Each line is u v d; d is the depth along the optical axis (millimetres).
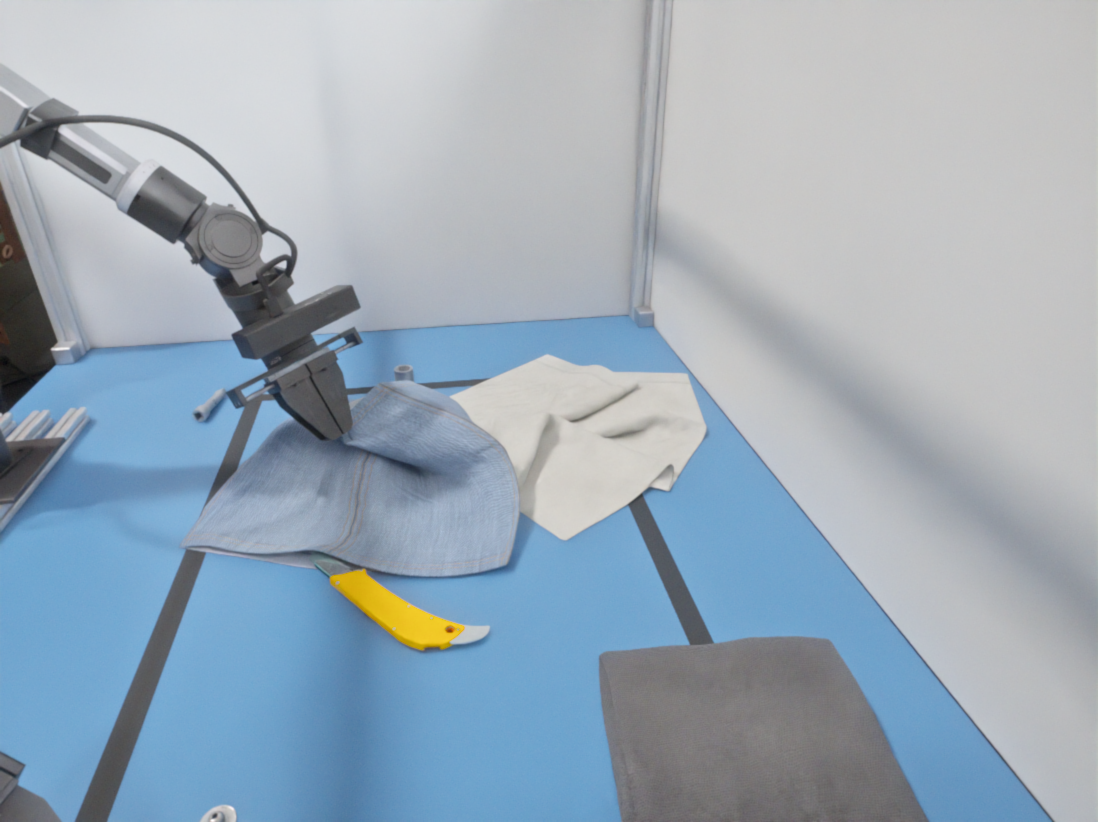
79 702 548
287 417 942
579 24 1036
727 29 850
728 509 765
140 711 540
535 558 695
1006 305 471
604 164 1138
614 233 1196
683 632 611
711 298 965
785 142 737
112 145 664
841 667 555
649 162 1126
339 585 631
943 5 505
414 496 767
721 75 877
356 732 525
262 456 828
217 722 532
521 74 1055
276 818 468
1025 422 464
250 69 994
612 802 478
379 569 665
